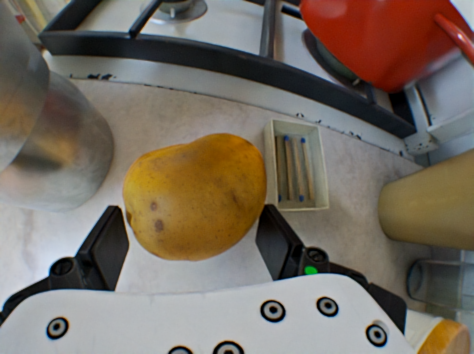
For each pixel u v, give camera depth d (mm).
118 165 132
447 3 70
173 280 123
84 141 90
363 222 176
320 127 189
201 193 72
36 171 64
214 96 182
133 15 183
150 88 153
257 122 170
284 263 82
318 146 162
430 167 135
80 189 100
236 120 165
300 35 245
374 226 179
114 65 161
